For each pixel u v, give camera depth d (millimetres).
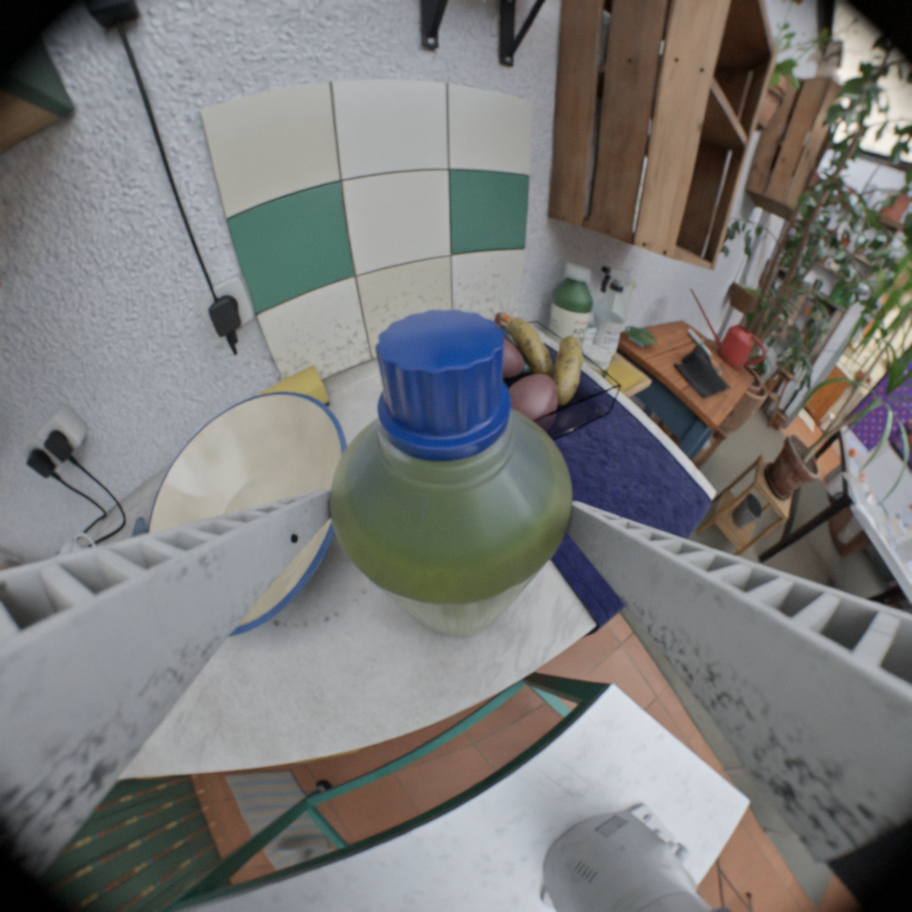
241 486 301
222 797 344
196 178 116
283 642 211
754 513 897
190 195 126
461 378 52
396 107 156
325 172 198
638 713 226
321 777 538
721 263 745
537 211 374
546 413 302
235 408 284
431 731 718
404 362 52
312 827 366
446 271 400
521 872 93
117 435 238
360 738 162
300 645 212
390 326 61
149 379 241
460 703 189
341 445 242
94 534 236
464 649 220
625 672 804
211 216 164
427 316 63
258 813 345
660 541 55
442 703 189
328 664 204
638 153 175
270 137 125
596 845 93
